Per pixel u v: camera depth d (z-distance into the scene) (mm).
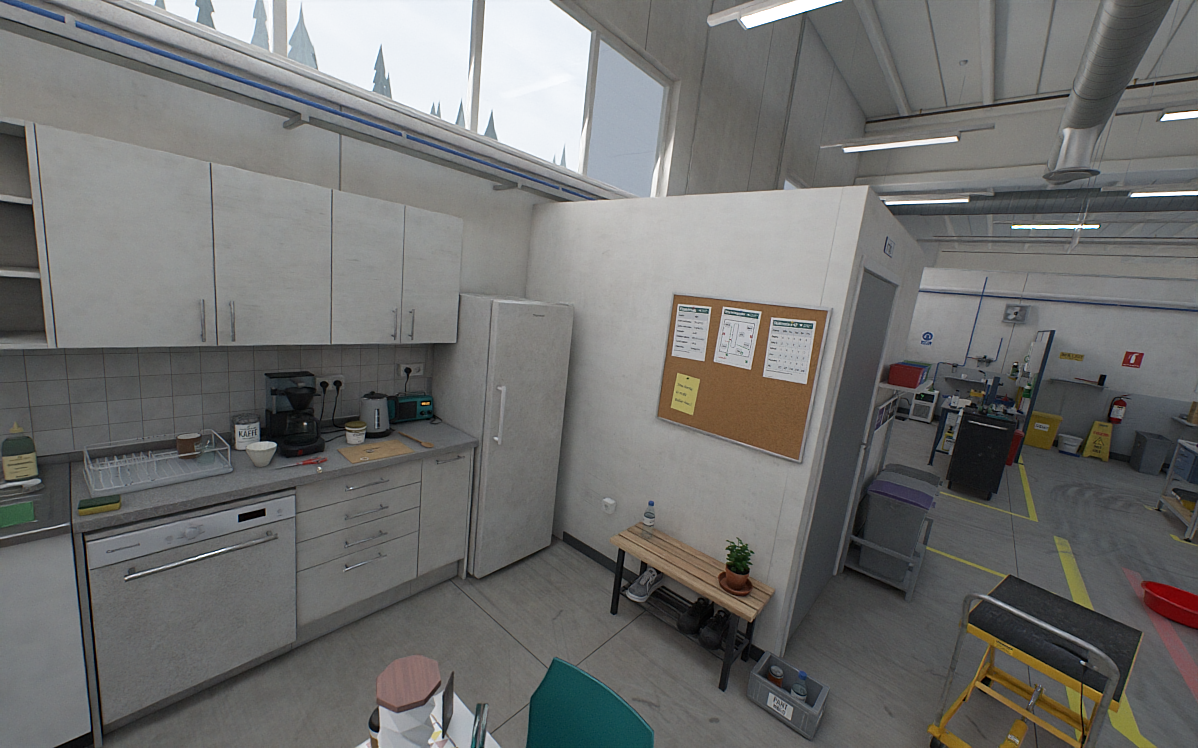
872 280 2357
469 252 3017
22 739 1477
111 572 1555
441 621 2426
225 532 1778
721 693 2175
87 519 1482
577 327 3106
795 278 2156
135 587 1611
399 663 965
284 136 2160
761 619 2370
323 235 2074
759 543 2352
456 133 2770
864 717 2132
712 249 2424
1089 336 7760
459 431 2716
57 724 1533
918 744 2025
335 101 2255
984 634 1854
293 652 2134
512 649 2295
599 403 3017
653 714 2025
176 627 1723
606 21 3543
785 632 2418
